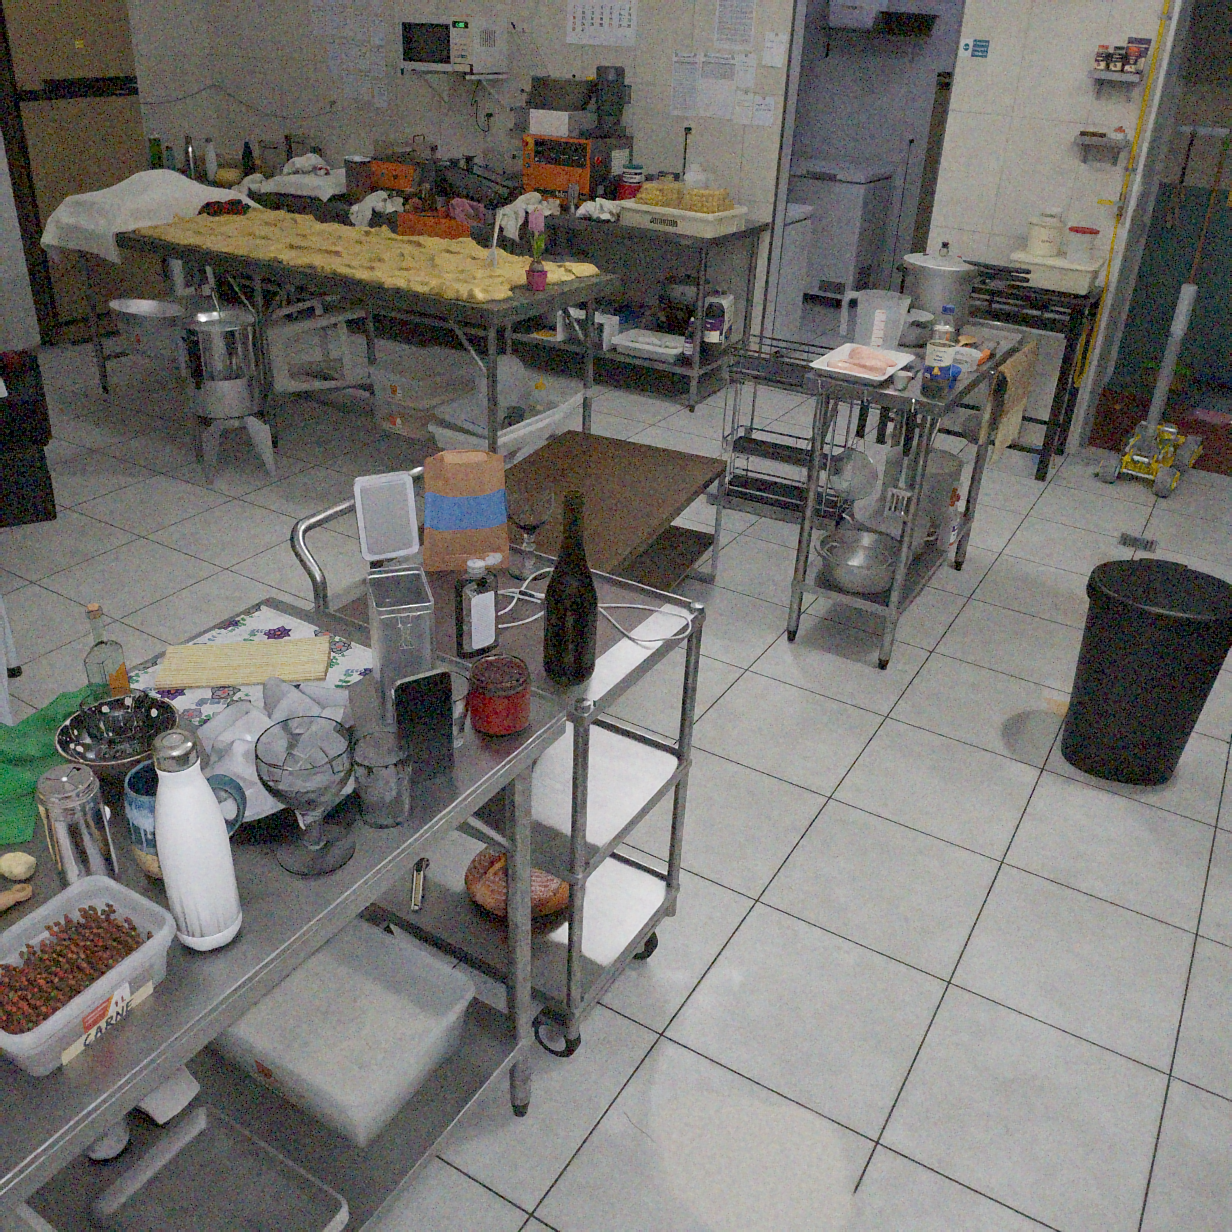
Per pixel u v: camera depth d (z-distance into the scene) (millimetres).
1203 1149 1958
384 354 6205
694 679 1989
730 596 3795
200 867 1086
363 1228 1554
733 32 5305
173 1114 1696
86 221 4898
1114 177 4705
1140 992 2289
